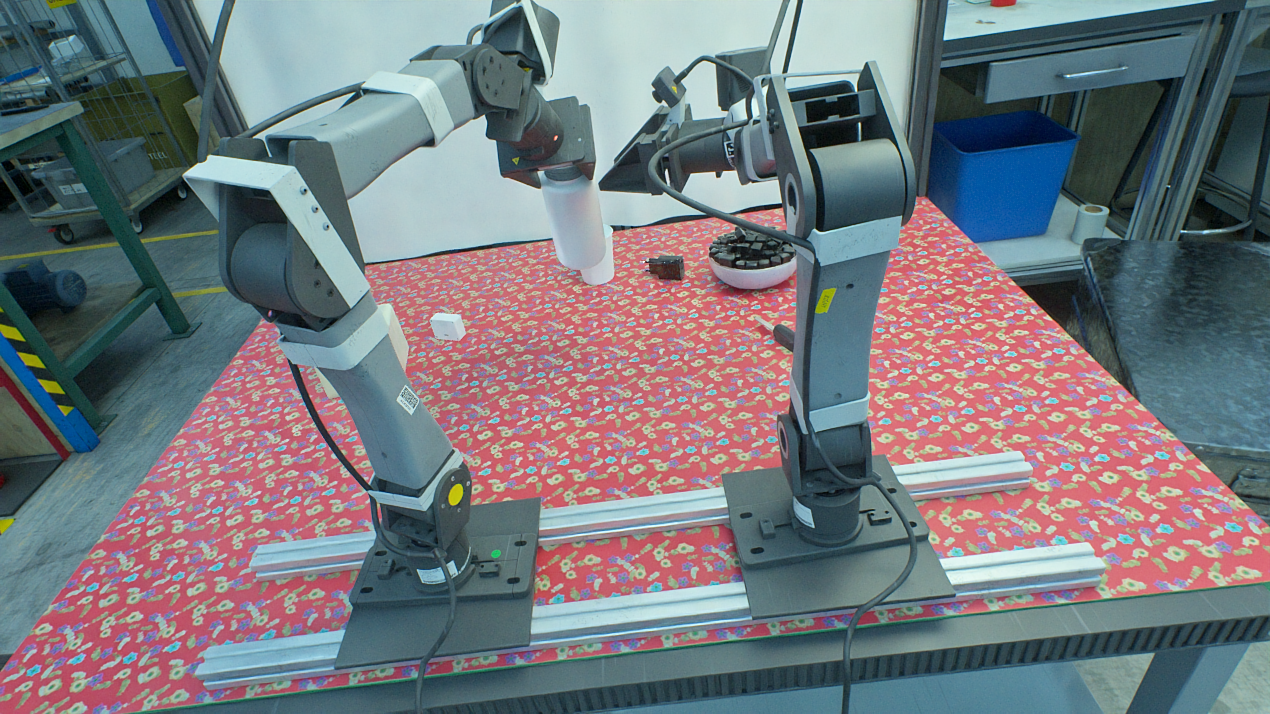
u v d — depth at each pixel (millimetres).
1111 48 1661
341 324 532
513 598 711
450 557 700
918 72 1289
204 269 3381
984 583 669
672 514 786
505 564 735
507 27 695
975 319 1060
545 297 1287
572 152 803
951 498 789
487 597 711
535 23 692
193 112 4187
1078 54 1667
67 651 776
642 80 1337
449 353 1173
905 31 1308
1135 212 1946
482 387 1081
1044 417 874
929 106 1324
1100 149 2554
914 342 1033
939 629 667
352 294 529
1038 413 881
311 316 509
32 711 721
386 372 580
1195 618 646
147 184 3908
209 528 904
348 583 801
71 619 812
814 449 651
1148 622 648
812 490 674
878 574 679
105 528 1970
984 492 787
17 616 1751
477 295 1328
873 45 1306
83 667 756
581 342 1148
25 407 2142
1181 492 757
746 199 1482
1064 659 670
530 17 682
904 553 695
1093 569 664
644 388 1026
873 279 539
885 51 1317
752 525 735
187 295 3162
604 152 1415
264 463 998
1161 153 1825
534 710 683
